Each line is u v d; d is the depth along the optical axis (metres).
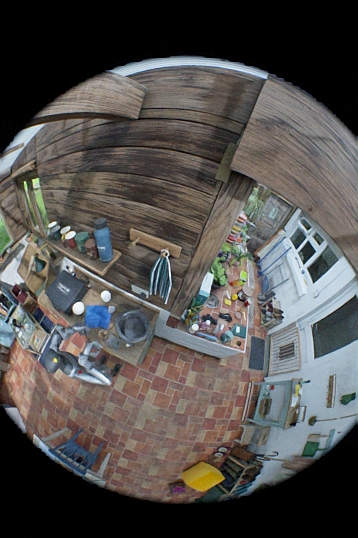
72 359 0.574
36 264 0.713
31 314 1.174
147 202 0.476
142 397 1.278
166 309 1.100
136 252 0.713
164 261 0.643
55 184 0.448
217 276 1.693
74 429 0.565
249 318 2.467
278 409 1.031
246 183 0.324
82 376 0.516
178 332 1.477
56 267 1.521
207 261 0.611
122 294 1.132
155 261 0.657
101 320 0.950
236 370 1.792
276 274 2.693
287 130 0.122
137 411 1.128
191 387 1.518
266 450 0.548
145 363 1.587
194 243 0.563
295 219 2.480
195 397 1.431
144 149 0.310
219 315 1.622
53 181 0.429
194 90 0.109
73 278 0.987
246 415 1.252
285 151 0.176
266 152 0.205
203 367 1.740
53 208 0.614
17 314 0.833
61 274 0.961
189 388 1.504
